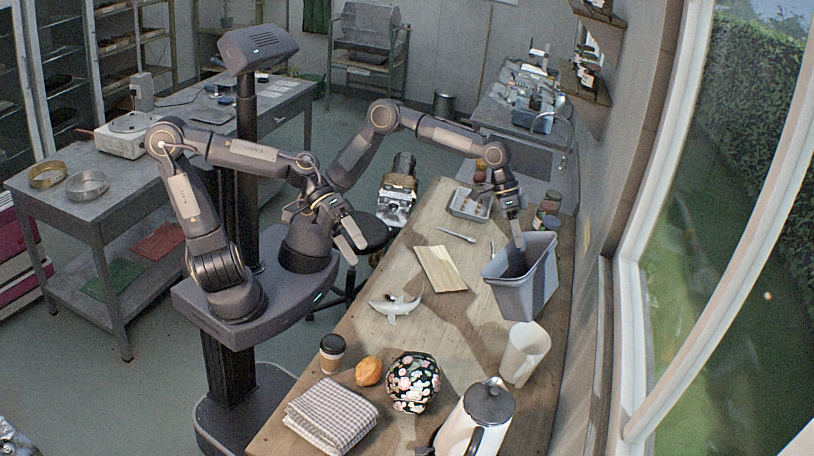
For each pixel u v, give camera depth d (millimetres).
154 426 2090
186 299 1377
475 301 1492
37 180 2073
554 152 2524
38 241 2564
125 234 2957
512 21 4291
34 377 2263
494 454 944
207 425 1839
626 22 1367
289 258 1479
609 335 994
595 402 838
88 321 2633
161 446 2002
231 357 1774
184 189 1112
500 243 1752
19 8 2887
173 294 1413
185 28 5470
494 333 1372
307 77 5645
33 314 2648
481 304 1480
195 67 5885
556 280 1085
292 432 1114
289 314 1366
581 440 801
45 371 2305
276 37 1106
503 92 3320
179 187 1111
